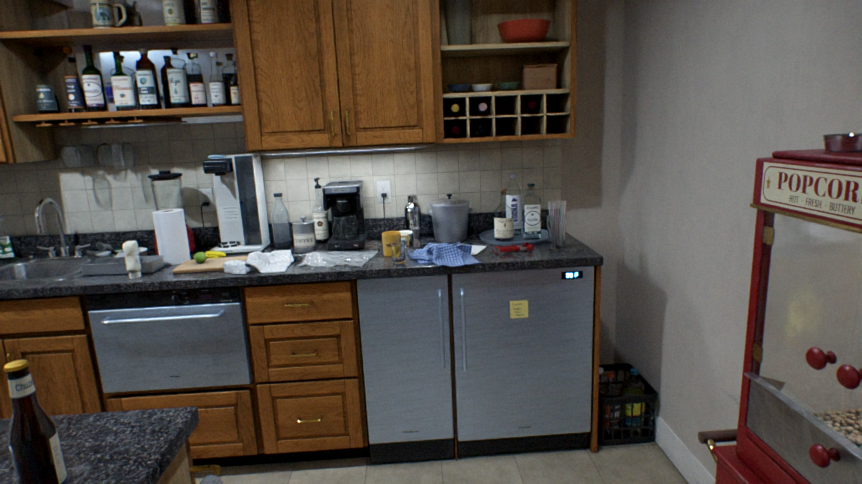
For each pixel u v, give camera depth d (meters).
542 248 2.339
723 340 1.882
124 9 2.362
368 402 2.263
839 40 1.310
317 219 2.584
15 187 2.572
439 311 2.146
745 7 1.662
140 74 2.347
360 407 2.266
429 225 2.714
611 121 2.677
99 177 2.585
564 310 2.230
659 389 2.408
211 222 2.661
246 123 2.267
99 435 1.012
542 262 2.150
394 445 2.336
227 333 2.157
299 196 2.658
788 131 1.504
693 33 1.969
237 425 2.256
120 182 2.595
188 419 1.061
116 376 2.169
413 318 2.195
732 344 1.829
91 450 0.964
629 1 2.505
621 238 2.757
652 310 2.438
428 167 2.664
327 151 2.365
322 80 2.255
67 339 2.128
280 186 2.643
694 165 2.013
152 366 2.168
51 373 2.156
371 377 2.240
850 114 1.289
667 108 2.197
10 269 2.425
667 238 2.258
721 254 1.867
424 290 2.173
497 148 2.663
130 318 2.121
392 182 2.670
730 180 1.791
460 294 2.189
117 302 2.105
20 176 2.563
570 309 2.230
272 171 2.625
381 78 2.261
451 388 2.272
